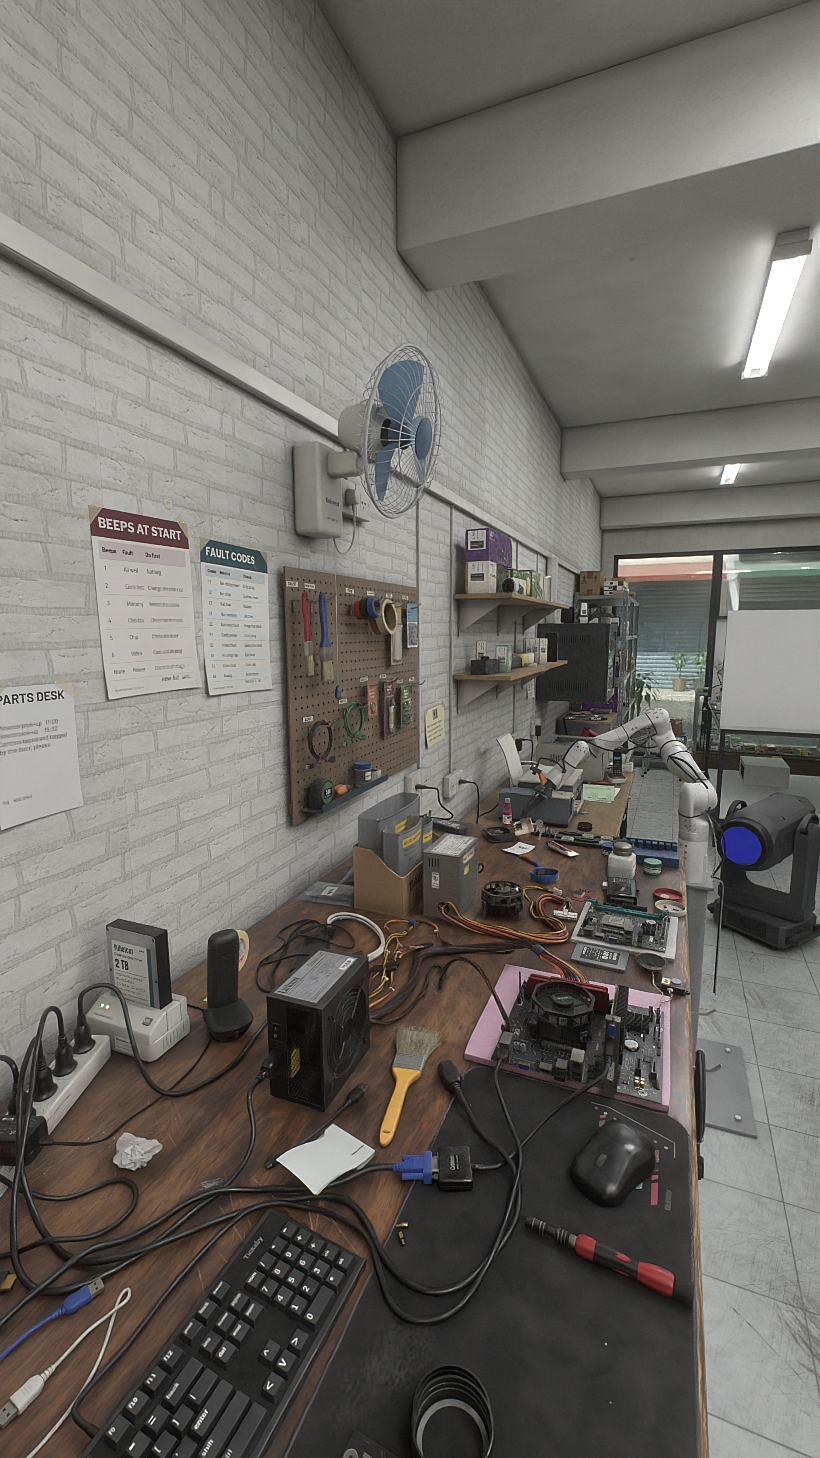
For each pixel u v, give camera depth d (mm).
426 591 2237
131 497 1019
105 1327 576
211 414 1179
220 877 1277
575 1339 563
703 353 3246
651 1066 881
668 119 1560
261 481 1330
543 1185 719
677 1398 519
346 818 1769
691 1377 534
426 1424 484
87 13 900
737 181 1579
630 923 1326
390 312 1850
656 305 2764
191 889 1200
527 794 2646
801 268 2484
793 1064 2283
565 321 2904
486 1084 879
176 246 1078
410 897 1430
